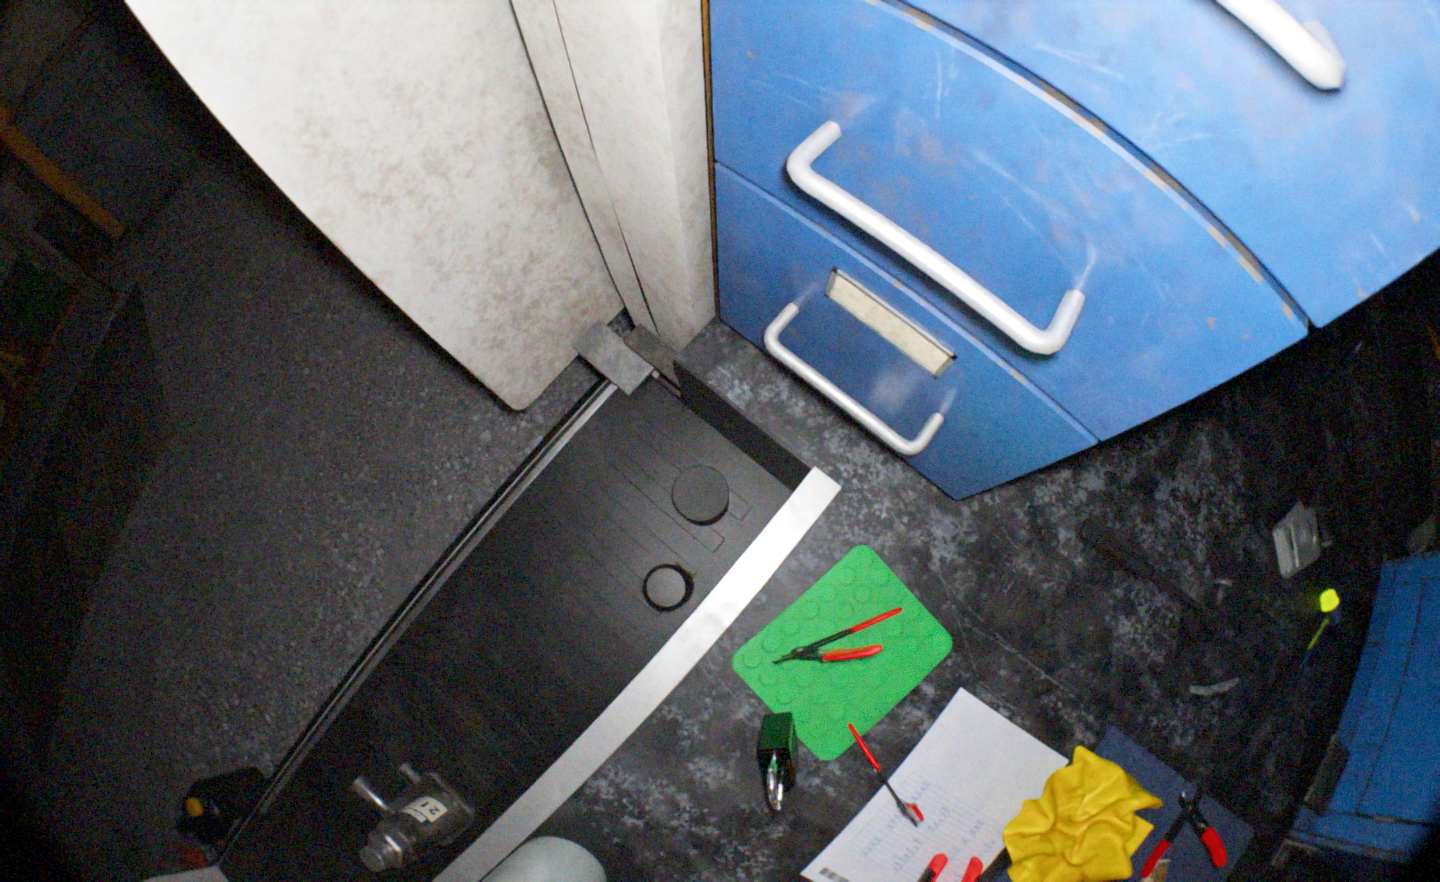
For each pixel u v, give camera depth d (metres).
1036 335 0.187
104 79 0.787
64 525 0.904
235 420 1.071
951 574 0.467
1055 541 0.475
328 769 0.493
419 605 0.583
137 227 1.270
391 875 0.441
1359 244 0.081
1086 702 0.416
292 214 1.305
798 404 0.523
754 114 0.251
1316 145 0.077
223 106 0.182
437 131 0.335
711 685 0.435
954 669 0.437
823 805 0.394
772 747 0.360
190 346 1.154
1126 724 0.403
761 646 0.444
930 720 0.420
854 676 0.434
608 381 0.690
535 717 0.546
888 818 0.386
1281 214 0.101
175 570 0.919
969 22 0.139
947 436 0.376
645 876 0.366
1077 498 0.489
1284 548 0.441
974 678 0.433
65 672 0.705
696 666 0.441
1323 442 0.502
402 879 0.441
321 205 0.288
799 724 0.419
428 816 0.426
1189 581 0.452
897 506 0.490
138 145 1.091
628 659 0.575
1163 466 0.488
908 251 0.200
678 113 0.279
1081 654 0.434
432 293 0.435
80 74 0.671
